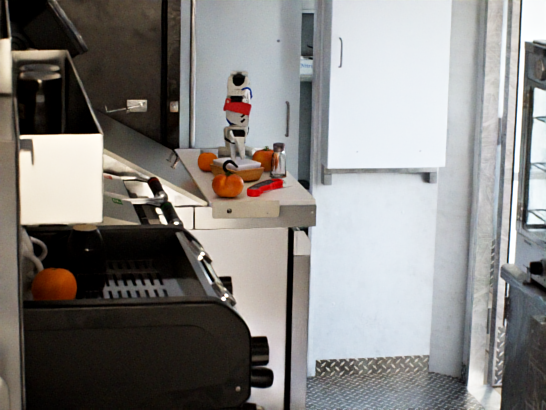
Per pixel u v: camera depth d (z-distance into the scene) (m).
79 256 2.088
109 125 4.130
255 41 5.152
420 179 5.322
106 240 2.169
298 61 5.198
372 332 5.420
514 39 5.024
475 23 5.139
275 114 5.225
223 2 5.099
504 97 5.097
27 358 1.783
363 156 5.133
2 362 1.405
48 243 2.153
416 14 5.056
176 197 3.692
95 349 1.797
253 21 5.135
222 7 5.103
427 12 5.061
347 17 5.011
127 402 1.820
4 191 1.369
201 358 1.826
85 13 4.286
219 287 1.903
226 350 1.831
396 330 5.436
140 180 3.556
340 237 5.313
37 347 1.782
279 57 5.181
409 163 5.172
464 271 5.338
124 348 1.804
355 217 5.307
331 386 5.309
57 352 1.789
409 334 5.450
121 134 4.082
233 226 3.721
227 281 2.178
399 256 5.373
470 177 5.258
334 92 5.062
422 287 5.418
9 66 1.633
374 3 5.018
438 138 5.172
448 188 5.317
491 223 5.207
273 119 5.227
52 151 1.664
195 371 1.828
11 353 1.405
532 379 3.011
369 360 5.439
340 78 5.055
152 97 4.381
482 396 5.222
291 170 5.282
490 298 6.470
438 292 5.416
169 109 4.399
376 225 5.329
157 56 4.356
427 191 5.338
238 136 3.957
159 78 4.372
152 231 2.180
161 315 1.805
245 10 5.121
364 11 5.018
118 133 4.067
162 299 1.817
